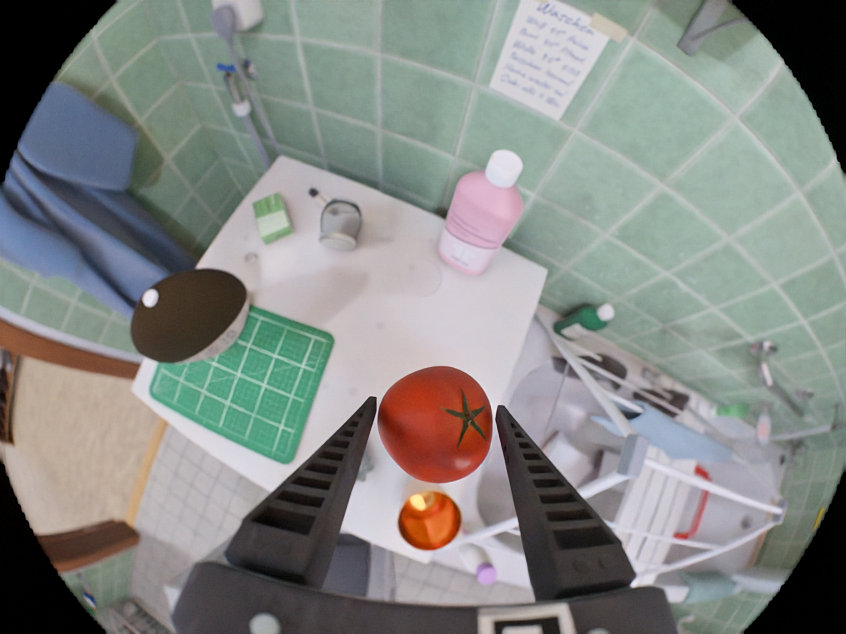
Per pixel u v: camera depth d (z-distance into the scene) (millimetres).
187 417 418
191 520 1035
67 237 390
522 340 515
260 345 464
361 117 495
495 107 380
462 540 512
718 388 740
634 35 205
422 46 330
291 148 660
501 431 145
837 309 249
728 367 624
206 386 436
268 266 502
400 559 1110
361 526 412
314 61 402
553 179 452
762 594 435
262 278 496
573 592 59
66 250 350
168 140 595
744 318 458
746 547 735
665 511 696
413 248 538
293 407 445
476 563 504
